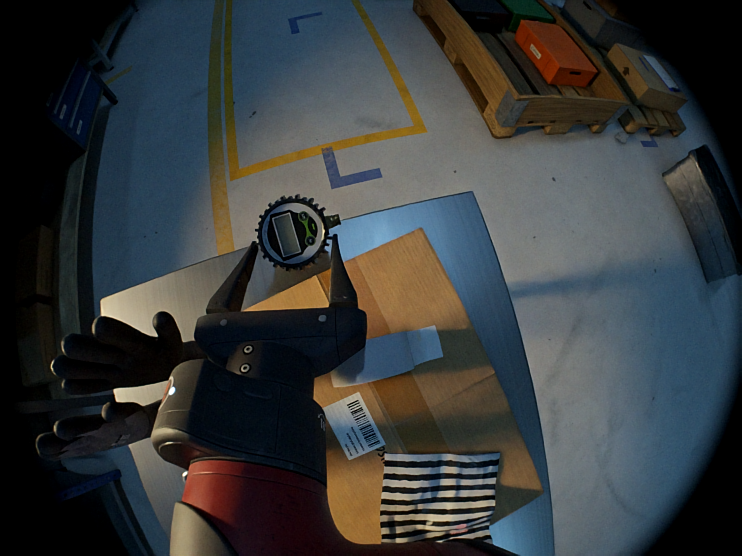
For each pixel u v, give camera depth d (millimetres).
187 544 108
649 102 1367
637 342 1323
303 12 1652
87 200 1424
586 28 1430
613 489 1195
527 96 1148
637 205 1447
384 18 1637
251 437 157
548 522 383
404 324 428
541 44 1259
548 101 1183
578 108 1247
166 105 1521
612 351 1316
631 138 1530
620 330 1333
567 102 1194
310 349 232
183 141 1471
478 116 1501
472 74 1403
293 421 176
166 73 1574
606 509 1175
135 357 257
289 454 160
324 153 1450
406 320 429
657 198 1463
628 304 1354
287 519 132
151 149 1468
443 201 460
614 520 1158
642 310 1350
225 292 281
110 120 1521
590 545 1137
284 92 1516
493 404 412
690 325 1337
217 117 1493
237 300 290
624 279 1374
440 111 1500
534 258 1383
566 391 1288
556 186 1445
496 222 1406
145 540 1121
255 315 255
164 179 1435
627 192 1458
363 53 1569
